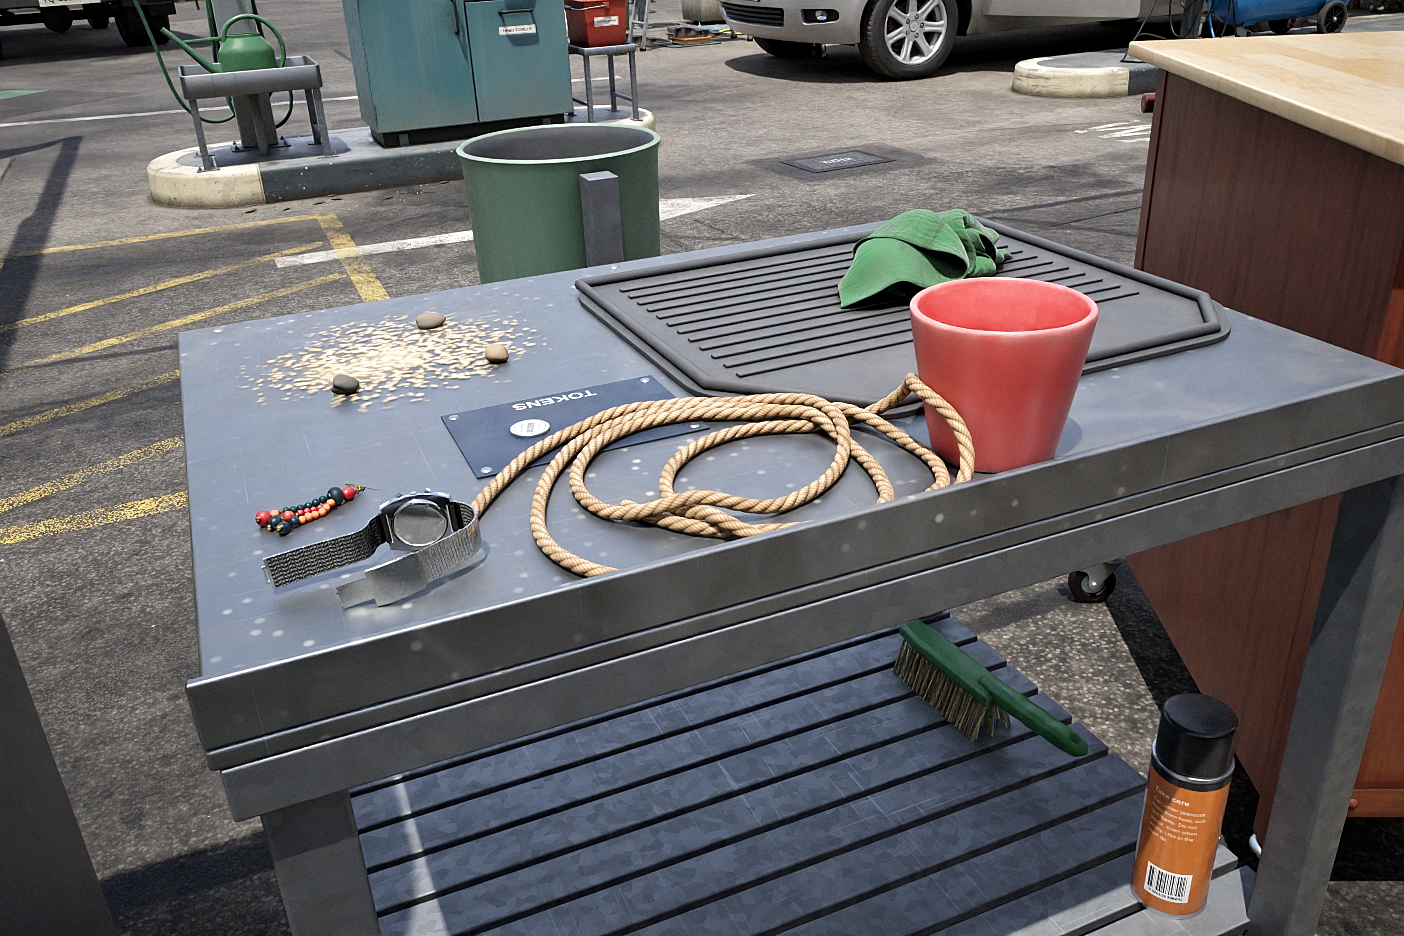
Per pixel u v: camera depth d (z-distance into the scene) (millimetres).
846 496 680
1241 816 1469
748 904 1044
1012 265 1070
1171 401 785
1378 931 1300
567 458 730
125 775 1634
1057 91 6589
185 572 2144
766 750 1233
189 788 1604
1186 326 903
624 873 1084
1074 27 9950
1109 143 5378
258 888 1432
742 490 693
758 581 579
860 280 980
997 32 9848
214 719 489
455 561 610
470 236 4310
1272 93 1158
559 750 1247
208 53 11079
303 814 536
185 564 2171
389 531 633
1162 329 899
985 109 6366
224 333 1002
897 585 618
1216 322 886
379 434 791
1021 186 4659
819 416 752
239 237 4445
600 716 1297
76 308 3672
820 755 1222
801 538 579
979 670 1242
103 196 5246
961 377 667
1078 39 9144
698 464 727
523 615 530
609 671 563
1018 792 1160
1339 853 1407
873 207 4446
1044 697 1294
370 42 4980
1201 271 1440
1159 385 811
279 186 4962
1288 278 1203
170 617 2005
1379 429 736
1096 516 660
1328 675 872
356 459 756
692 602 567
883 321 936
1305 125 1087
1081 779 1173
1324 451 721
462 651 525
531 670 544
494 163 1855
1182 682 1721
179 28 14060
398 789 1202
